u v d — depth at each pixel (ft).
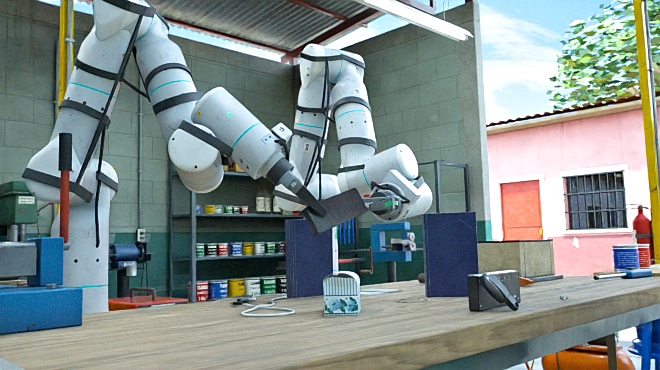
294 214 20.098
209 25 19.506
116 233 16.318
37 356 2.204
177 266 17.532
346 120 5.442
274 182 4.014
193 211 16.588
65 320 3.043
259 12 19.058
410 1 16.507
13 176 14.613
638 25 12.507
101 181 4.490
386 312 3.288
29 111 15.018
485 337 2.744
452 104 16.559
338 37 21.539
